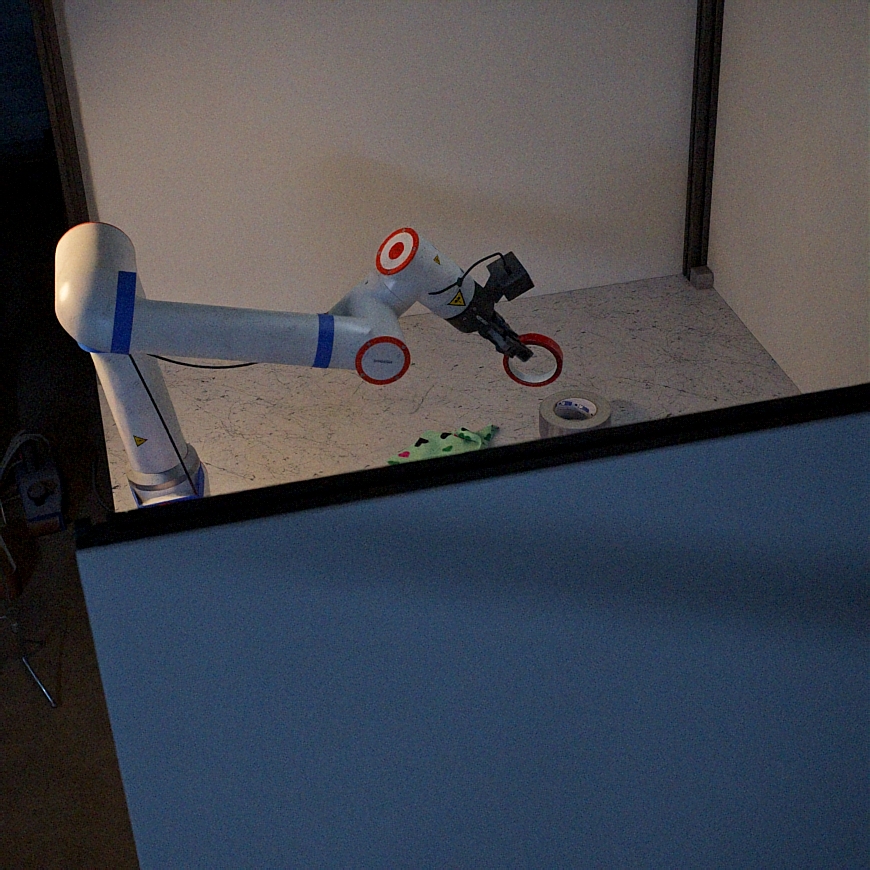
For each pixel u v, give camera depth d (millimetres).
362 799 1364
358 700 1302
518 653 1315
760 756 1455
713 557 1309
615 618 1320
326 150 3115
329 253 3238
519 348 2463
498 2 3035
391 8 2992
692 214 3345
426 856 1422
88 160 3012
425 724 1334
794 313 3024
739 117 3123
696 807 1473
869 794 1522
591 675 1349
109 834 3233
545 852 1457
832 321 2869
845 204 2743
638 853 1489
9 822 3271
